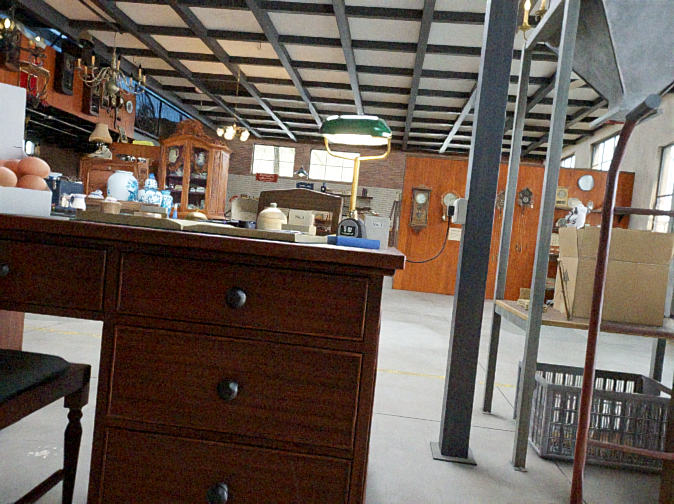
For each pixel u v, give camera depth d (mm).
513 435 2251
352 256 789
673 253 2030
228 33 6925
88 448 1730
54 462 1615
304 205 2333
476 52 6636
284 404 837
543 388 2072
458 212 1905
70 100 8666
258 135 13715
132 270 854
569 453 2019
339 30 6234
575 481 1271
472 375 1915
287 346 831
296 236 875
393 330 4609
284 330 830
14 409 949
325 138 1588
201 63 8455
